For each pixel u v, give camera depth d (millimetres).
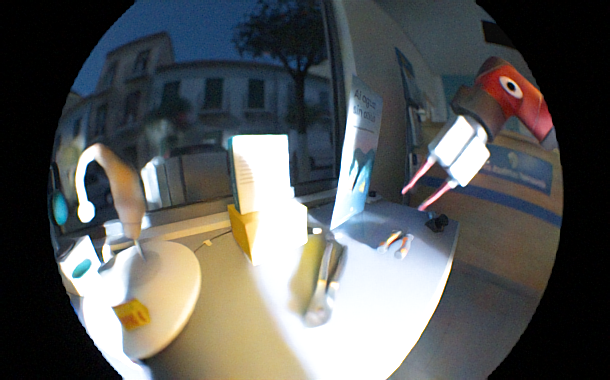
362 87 321
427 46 1083
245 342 137
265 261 319
